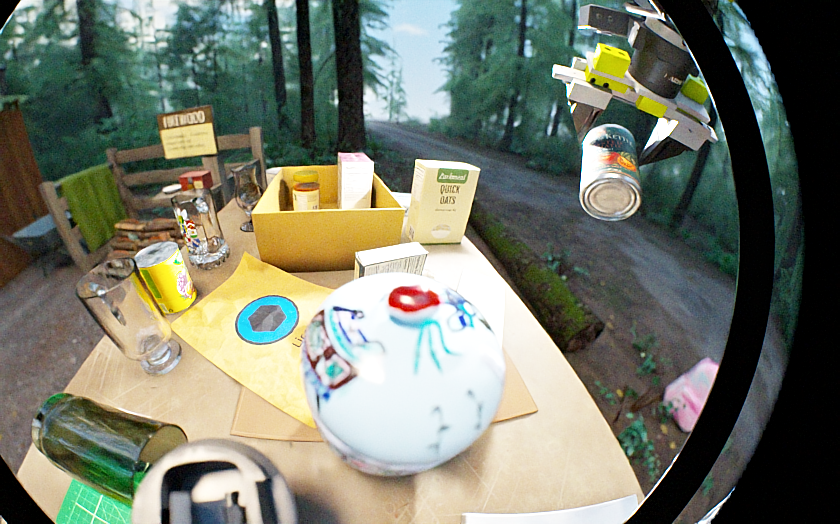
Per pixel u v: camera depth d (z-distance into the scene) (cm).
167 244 34.4
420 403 9.2
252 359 27.8
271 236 40.1
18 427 52.2
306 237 40.8
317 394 11.0
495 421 20.0
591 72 13.3
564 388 21.7
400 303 11.6
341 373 10.8
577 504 10.3
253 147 188.4
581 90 15.3
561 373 23.6
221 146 189.1
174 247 33.6
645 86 10.1
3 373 72.4
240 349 29.2
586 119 17.4
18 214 164.8
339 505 14.7
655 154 14.0
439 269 45.5
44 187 113.7
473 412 9.0
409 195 71.2
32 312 126.0
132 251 183.5
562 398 20.7
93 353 25.1
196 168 198.3
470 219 277.2
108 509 10.0
